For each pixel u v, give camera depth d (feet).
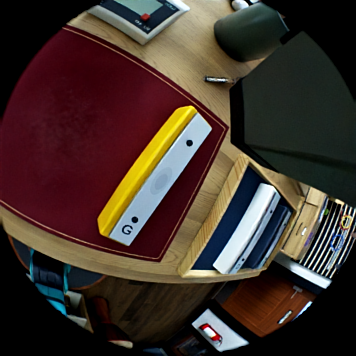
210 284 6.122
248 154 0.230
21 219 0.494
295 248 4.057
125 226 0.604
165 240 0.917
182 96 0.786
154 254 0.901
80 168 0.625
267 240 1.367
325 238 4.166
